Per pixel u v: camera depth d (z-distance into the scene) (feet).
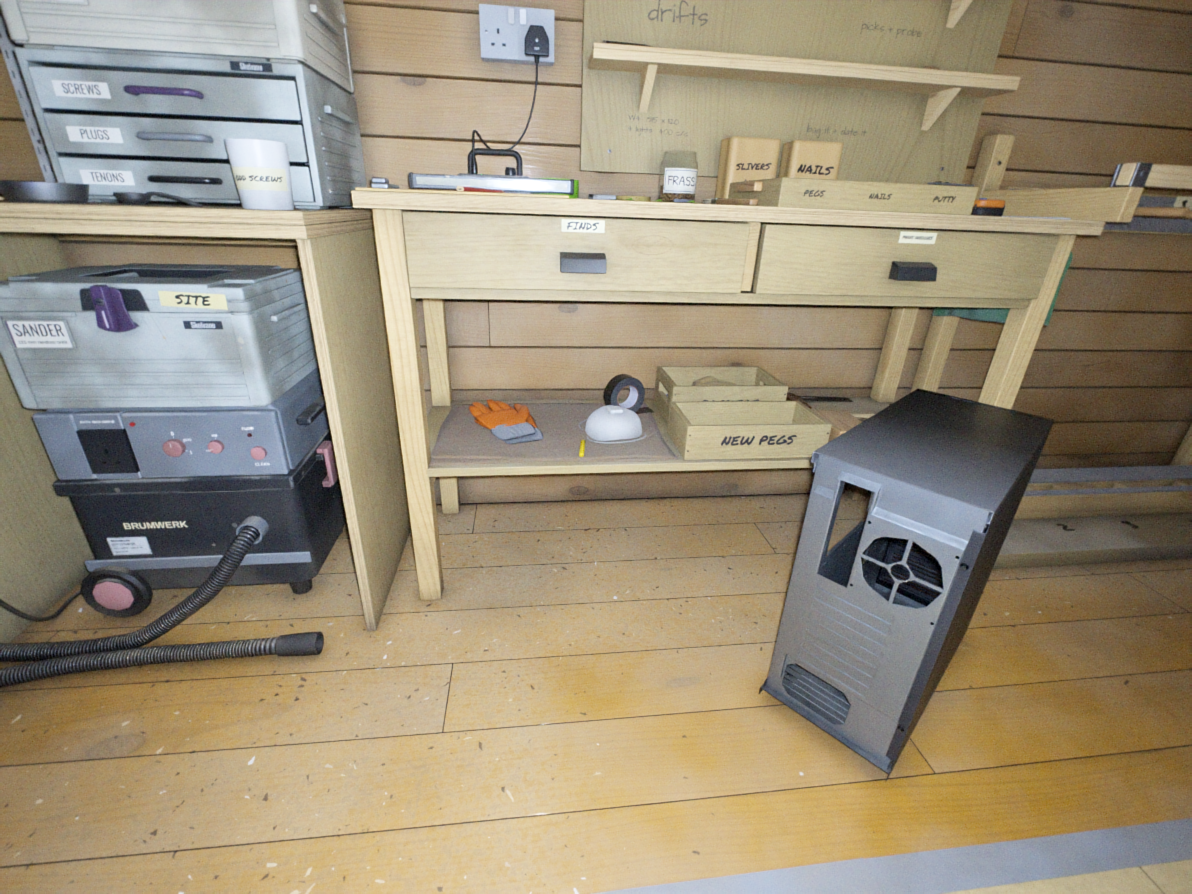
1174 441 5.710
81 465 3.158
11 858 2.223
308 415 3.496
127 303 2.798
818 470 2.496
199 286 2.814
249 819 2.404
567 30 3.598
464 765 2.675
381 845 2.328
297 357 3.525
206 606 3.637
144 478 3.243
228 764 2.633
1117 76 4.130
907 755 2.806
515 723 2.903
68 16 2.469
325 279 2.704
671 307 4.460
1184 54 4.121
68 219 2.330
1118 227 4.354
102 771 2.576
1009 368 3.563
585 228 2.847
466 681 3.146
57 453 3.112
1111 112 4.236
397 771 2.634
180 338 2.906
